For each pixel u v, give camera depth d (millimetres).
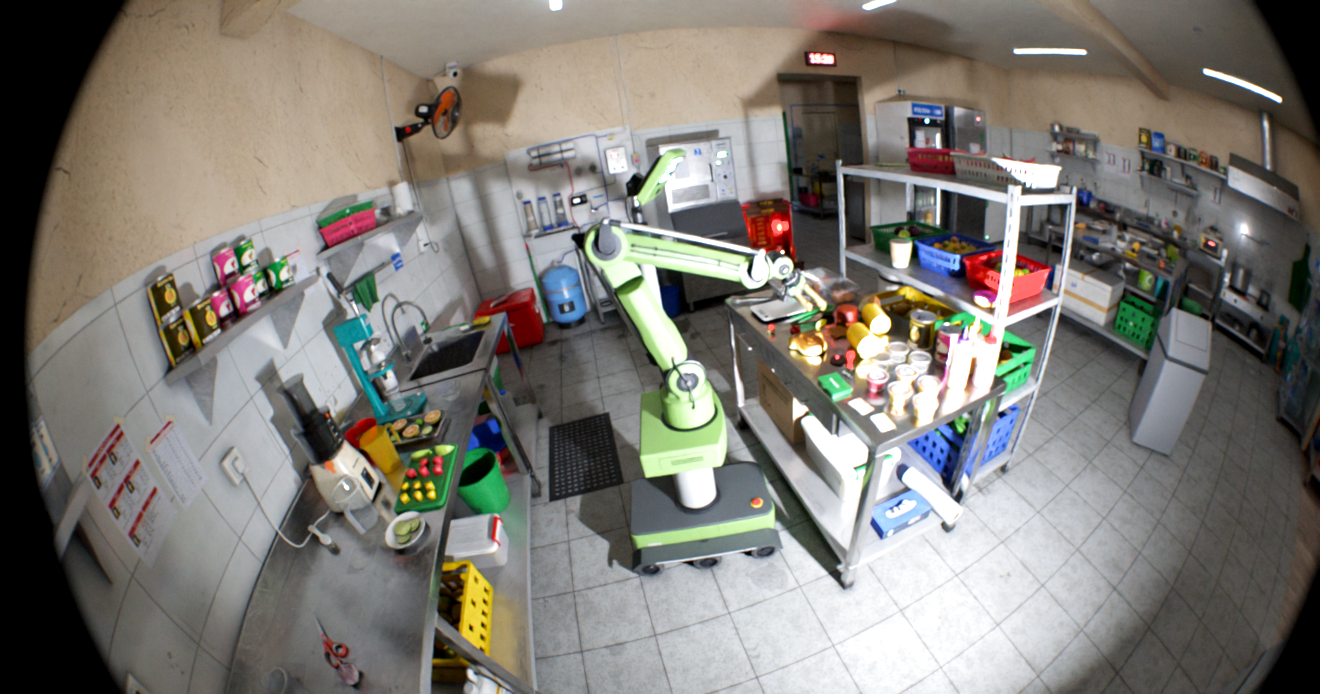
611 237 1070
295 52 938
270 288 919
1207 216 1919
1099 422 1713
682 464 1330
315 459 910
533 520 1938
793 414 1880
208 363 543
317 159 1303
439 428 1326
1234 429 1003
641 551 1554
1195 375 1029
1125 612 761
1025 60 3499
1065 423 1812
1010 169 1109
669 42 3423
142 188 285
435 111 2154
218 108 553
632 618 1417
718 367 3043
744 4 2765
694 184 3557
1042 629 928
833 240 5692
